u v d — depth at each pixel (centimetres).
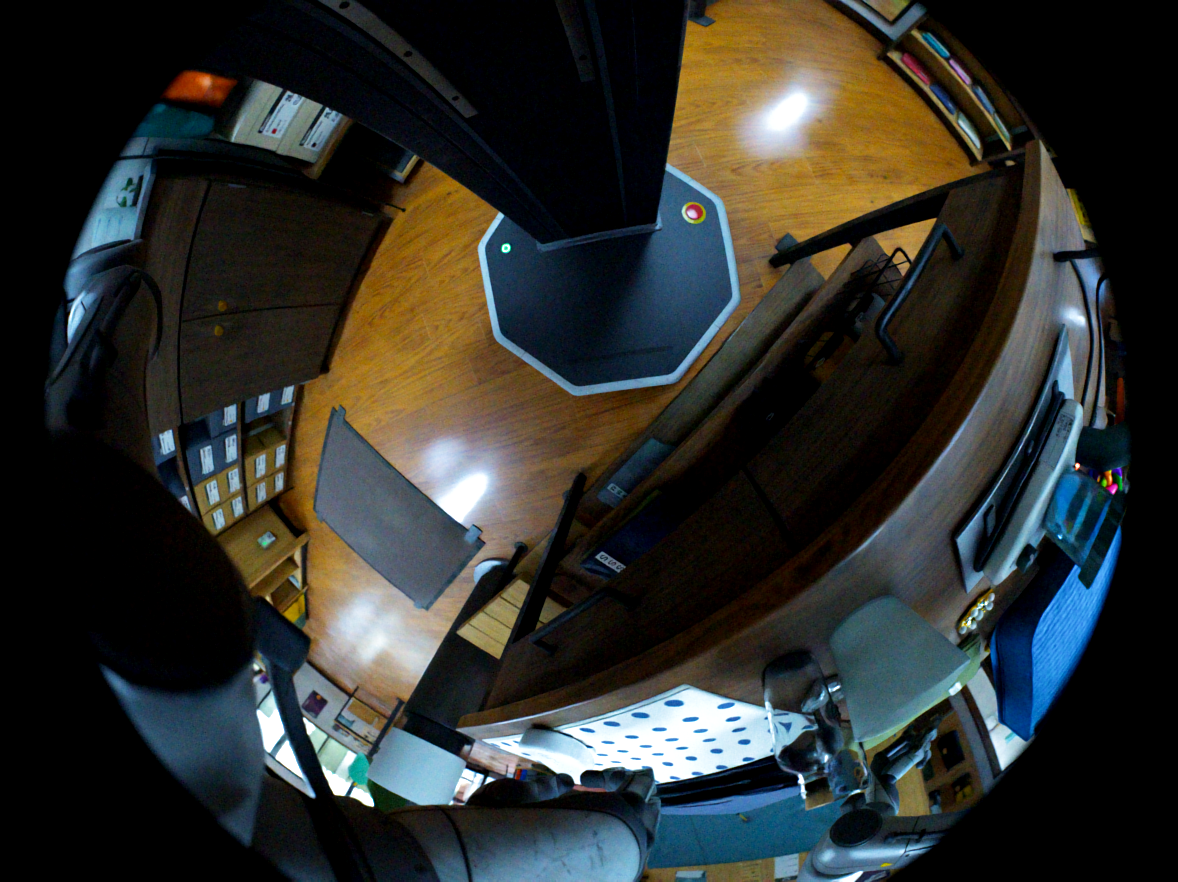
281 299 60.5
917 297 15.3
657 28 8.1
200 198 18.0
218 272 34.7
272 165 45.1
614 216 45.6
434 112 13.6
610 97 15.7
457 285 87.2
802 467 19.5
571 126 19.6
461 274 85.9
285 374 79.7
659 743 20.1
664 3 5.8
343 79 6.7
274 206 38.7
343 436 114.2
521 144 21.2
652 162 27.8
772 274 72.9
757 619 13.2
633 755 22.3
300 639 6.1
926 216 18.7
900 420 13.2
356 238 72.3
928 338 13.1
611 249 55.8
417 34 5.8
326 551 150.4
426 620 150.8
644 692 16.5
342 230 64.9
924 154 40.2
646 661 17.2
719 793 23.8
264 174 36.5
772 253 70.9
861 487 13.7
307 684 278.8
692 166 66.1
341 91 7.6
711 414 50.4
